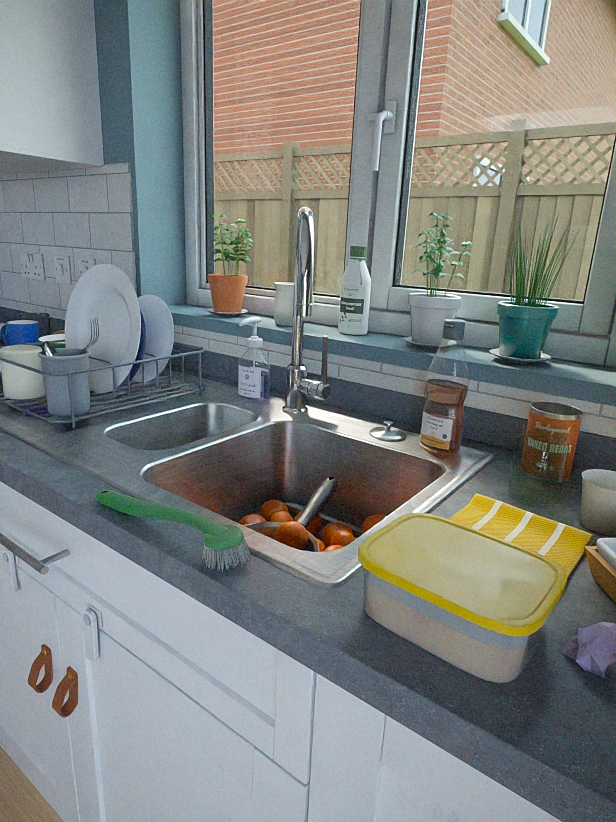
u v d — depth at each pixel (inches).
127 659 29.03
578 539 25.03
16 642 39.78
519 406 36.55
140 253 57.95
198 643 25.14
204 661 25.16
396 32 43.13
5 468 31.44
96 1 53.55
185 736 27.03
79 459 32.10
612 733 15.36
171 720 27.54
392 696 17.04
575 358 39.87
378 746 18.98
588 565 23.70
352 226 48.73
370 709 18.83
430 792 17.99
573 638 18.35
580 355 39.62
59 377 37.22
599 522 26.23
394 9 42.85
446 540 20.55
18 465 31.13
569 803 14.10
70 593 31.58
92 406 41.04
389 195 46.44
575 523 27.39
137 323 41.33
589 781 13.92
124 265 59.36
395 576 18.06
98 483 29.34
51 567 32.57
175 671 26.27
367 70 44.78
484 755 15.40
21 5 48.86
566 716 15.86
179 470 33.85
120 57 53.19
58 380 37.28
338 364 44.85
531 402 36.02
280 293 50.09
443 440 35.27
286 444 41.35
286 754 22.30
